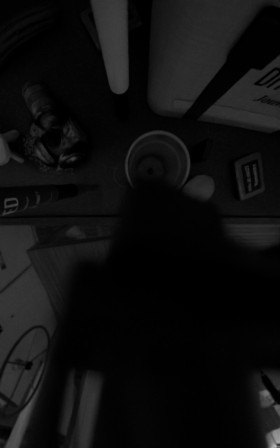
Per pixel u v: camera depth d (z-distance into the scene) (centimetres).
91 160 27.5
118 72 13.0
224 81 13.7
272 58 9.3
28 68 20.8
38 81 18.5
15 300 107.9
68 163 22.9
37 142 21.1
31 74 21.2
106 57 11.2
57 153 22.0
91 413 16.1
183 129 25.8
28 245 117.0
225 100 17.5
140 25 18.2
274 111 17.9
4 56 18.5
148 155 26.2
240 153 27.5
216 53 10.6
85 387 18.6
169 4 8.3
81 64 21.2
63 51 20.2
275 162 28.2
